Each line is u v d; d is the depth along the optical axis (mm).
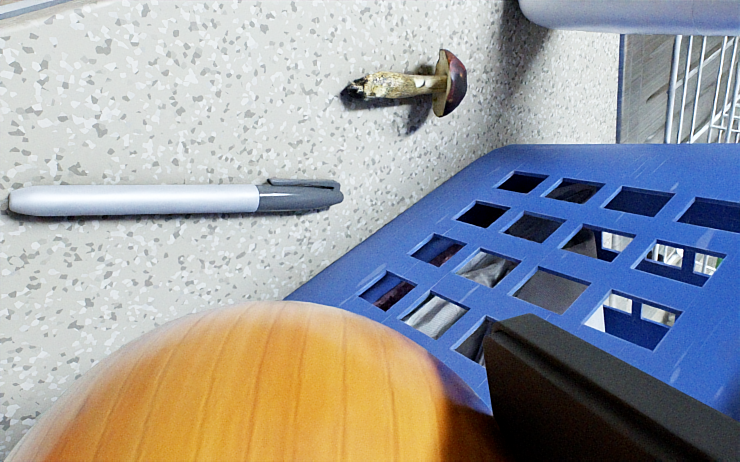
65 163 179
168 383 54
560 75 366
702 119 593
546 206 250
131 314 212
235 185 219
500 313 196
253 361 56
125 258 204
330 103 245
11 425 195
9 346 186
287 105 230
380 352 64
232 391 53
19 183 172
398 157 285
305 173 248
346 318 70
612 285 188
